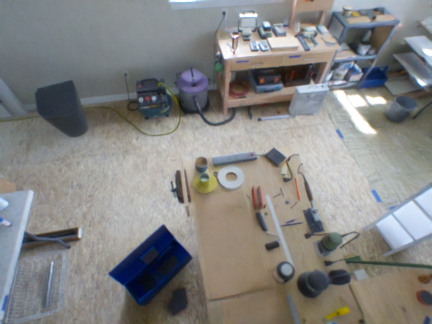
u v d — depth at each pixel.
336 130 3.022
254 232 1.423
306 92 2.819
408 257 2.218
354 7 2.811
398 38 3.274
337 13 2.760
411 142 2.944
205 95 2.937
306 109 3.138
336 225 2.365
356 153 2.836
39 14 2.295
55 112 2.419
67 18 2.361
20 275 2.067
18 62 2.608
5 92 2.764
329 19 2.871
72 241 2.226
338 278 1.241
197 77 2.760
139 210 2.403
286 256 1.358
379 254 2.226
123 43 2.651
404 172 2.710
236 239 1.399
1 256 1.440
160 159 2.732
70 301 1.971
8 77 2.719
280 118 3.108
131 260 1.851
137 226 2.316
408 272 1.385
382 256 2.217
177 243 2.201
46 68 2.714
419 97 3.368
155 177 2.607
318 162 2.758
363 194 2.553
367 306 1.289
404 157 2.822
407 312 1.278
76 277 2.066
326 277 1.166
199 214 1.475
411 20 3.092
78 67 2.773
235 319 1.160
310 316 1.207
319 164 2.744
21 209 1.598
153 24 2.551
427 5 2.969
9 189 2.432
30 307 1.944
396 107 2.975
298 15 2.763
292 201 1.540
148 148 2.809
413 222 1.941
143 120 3.039
